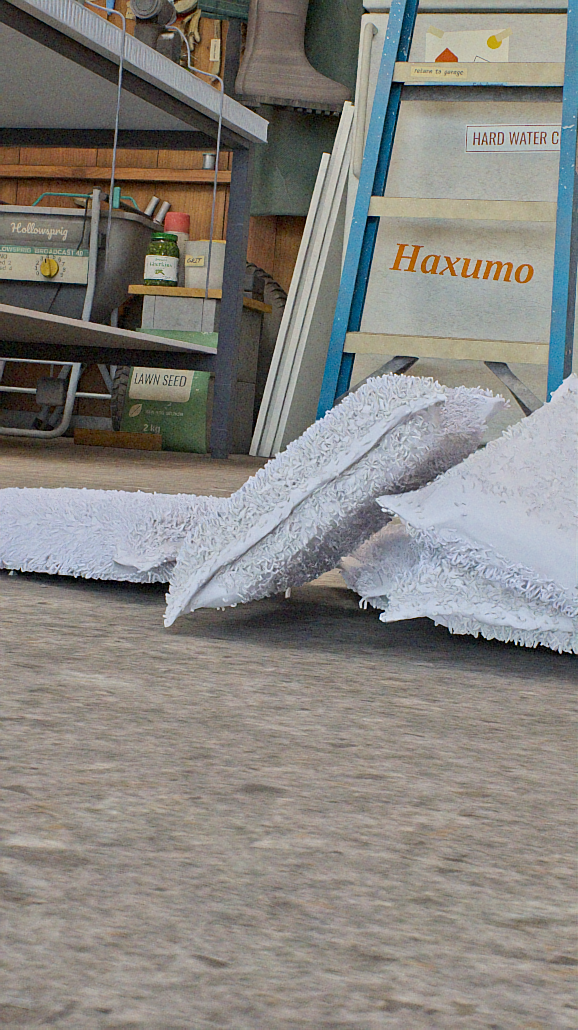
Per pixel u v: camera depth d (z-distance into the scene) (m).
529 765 0.339
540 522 0.488
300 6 4.148
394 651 0.506
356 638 0.531
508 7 3.804
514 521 0.490
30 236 4.225
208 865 0.241
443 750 0.348
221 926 0.212
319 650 0.494
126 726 0.346
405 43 3.736
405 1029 0.180
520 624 0.511
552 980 0.201
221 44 4.791
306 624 0.559
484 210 3.557
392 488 0.533
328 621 0.574
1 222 4.236
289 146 4.507
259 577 0.511
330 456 0.499
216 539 0.512
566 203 3.491
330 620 0.577
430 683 0.444
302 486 0.496
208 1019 0.178
